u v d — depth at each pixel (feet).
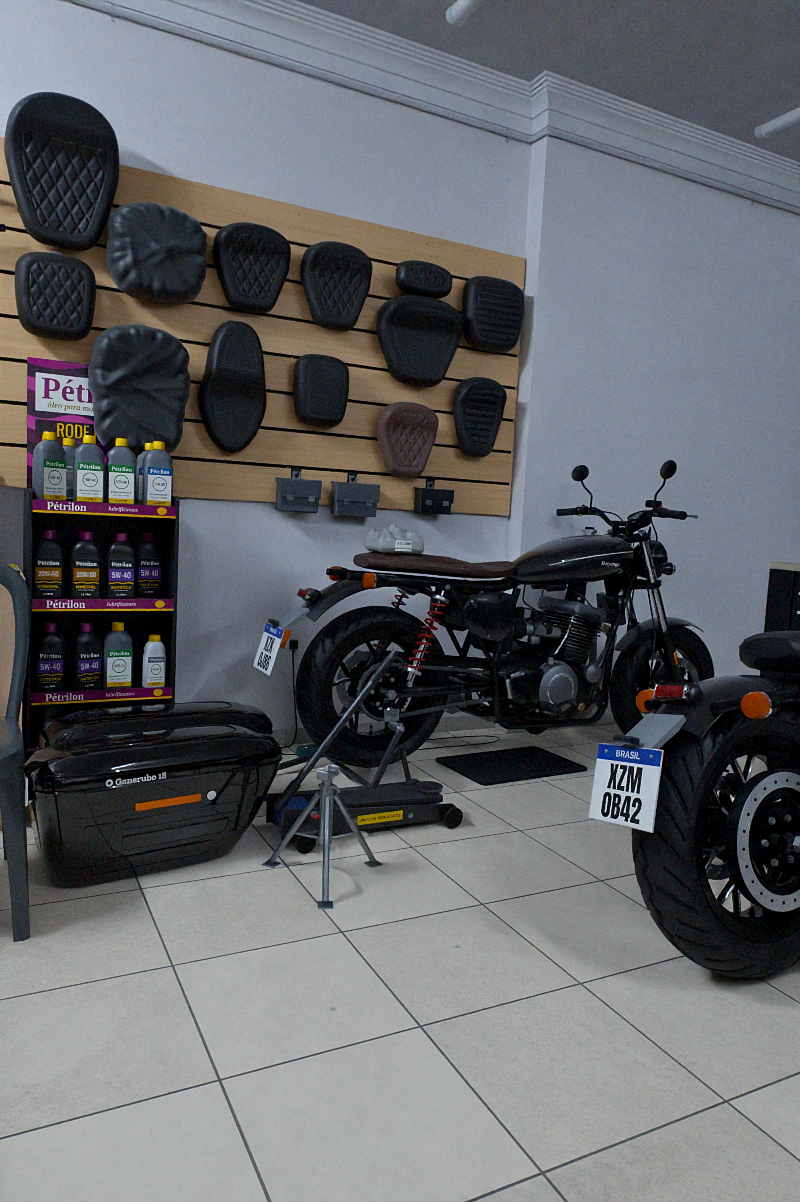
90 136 9.357
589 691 11.516
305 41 10.883
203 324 10.679
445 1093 4.822
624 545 11.442
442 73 11.721
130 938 6.370
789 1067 5.219
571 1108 4.750
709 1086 5.001
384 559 9.933
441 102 11.898
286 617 9.844
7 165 9.277
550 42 11.147
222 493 11.034
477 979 6.044
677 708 6.092
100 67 9.881
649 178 13.285
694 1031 5.547
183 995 5.662
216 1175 4.143
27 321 9.484
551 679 10.954
